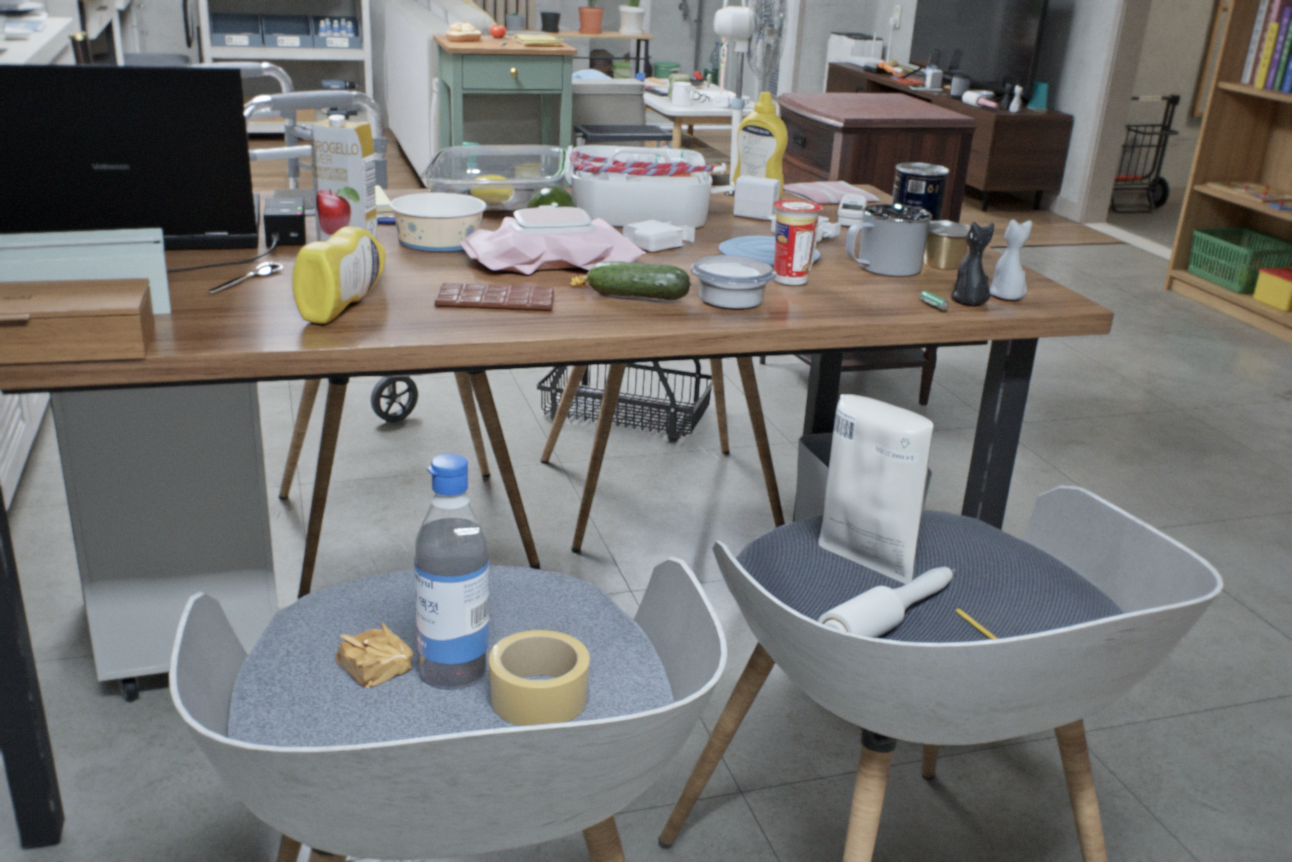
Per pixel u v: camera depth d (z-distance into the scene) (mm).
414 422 3051
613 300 1638
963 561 1520
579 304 1614
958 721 1209
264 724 1156
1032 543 1592
